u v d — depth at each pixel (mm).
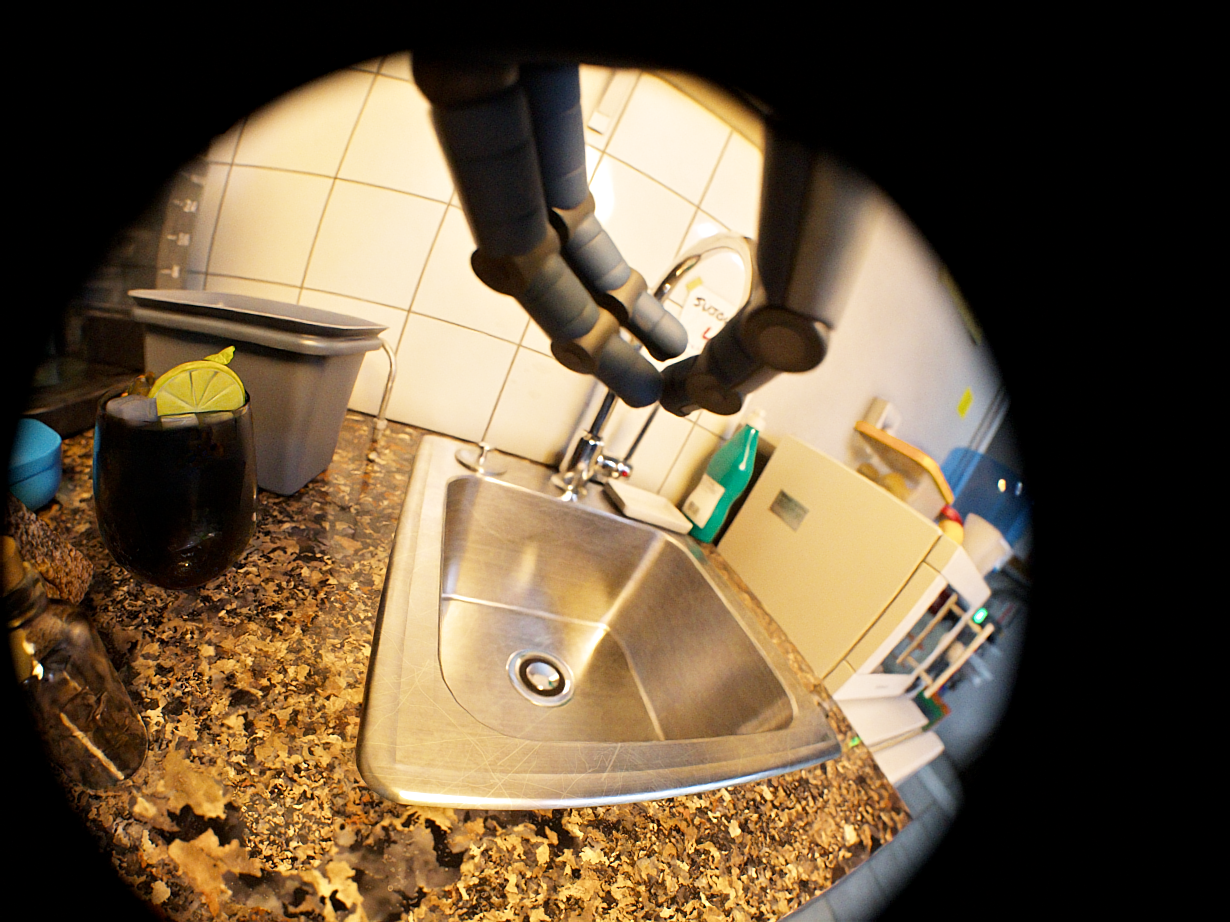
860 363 528
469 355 476
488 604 539
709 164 335
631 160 335
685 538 547
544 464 590
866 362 527
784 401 566
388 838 122
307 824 113
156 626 145
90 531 161
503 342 472
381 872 110
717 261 421
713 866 147
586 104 287
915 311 461
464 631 481
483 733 180
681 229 395
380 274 397
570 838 147
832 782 220
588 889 127
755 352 73
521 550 507
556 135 56
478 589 527
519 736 379
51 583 91
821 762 237
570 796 163
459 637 469
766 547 531
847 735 280
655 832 160
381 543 280
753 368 79
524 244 73
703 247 296
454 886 114
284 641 179
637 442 494
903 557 318
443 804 143
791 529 490
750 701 345
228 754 120
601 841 149
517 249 74
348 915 91
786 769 218
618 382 108
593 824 156
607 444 575
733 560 593
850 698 390
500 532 489
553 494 484
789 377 541
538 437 556
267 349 206
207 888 77
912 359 522
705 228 393
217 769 113
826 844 168
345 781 135
